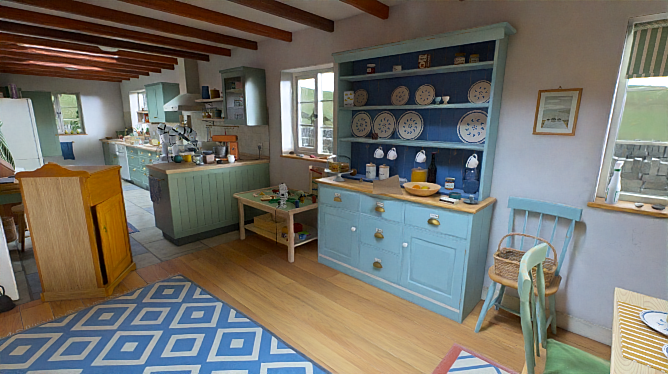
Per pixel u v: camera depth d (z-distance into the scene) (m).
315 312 2.407
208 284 2.796
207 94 4.938
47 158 7.389
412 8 2.639
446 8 2.457
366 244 2.778
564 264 2.195
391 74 2.663
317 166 3.706
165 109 5.280
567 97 2.031
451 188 2.546
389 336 2.148
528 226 2.309
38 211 2.363
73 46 4.270
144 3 2.528
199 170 3.610
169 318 2.305
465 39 2.184
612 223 1.987
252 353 1.970
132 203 5.422
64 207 2.389
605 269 2.047
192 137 4.484
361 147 3.210
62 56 4.711
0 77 6.644
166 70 6.134
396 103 2.825
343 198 2.876
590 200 2.044
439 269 2.338
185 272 3.009
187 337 2.107
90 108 7.842
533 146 2.208
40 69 6.018
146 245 3.638
